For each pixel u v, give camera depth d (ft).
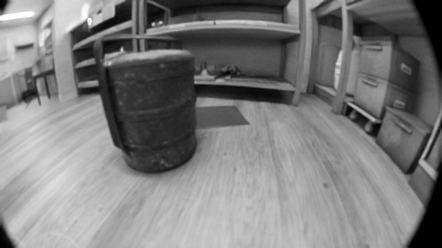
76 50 4.127
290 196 1.030
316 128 2.101
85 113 2.811
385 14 0.946
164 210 0.957
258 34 3.341
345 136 1.808
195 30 3.060
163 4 3.660
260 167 1.390
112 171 1.279
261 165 1.416
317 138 1.822
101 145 1.685
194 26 2.907
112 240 0.652
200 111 2.748
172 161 1.341
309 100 3.597
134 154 1.225
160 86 1.034
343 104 2.578
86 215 0.764
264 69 4.605
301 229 0.741
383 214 0.524
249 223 0.859
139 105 1.021
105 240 0.634
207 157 1.558
